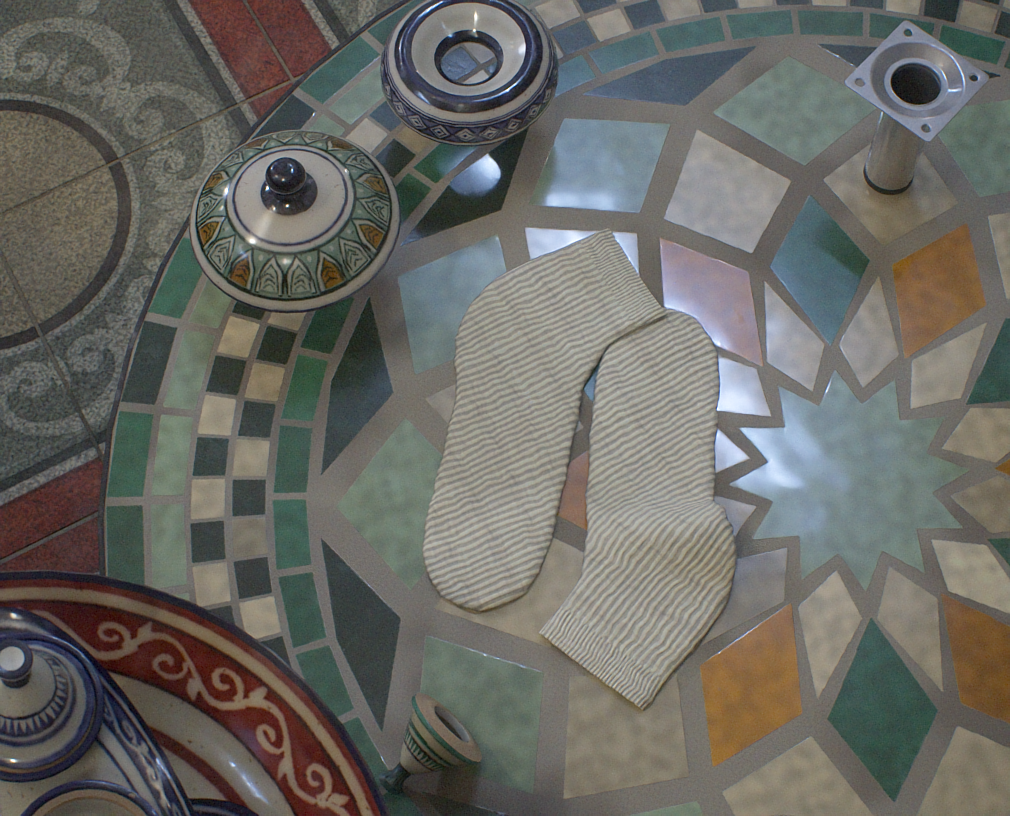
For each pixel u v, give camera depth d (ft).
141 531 3.469
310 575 3.428
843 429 3.532
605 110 3.834
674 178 3.765
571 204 3.743
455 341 3.610
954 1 3.938
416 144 3.807
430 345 3.618
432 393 3.576
